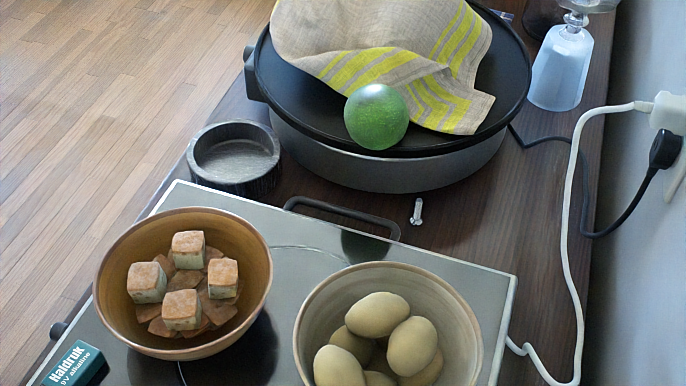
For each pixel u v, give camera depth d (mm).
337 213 711
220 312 560
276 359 578
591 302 822
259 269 592
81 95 2261
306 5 732
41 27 2522
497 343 597
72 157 2062
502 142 834
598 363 708
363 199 766
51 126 2155
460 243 725
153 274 554
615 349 654
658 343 531
